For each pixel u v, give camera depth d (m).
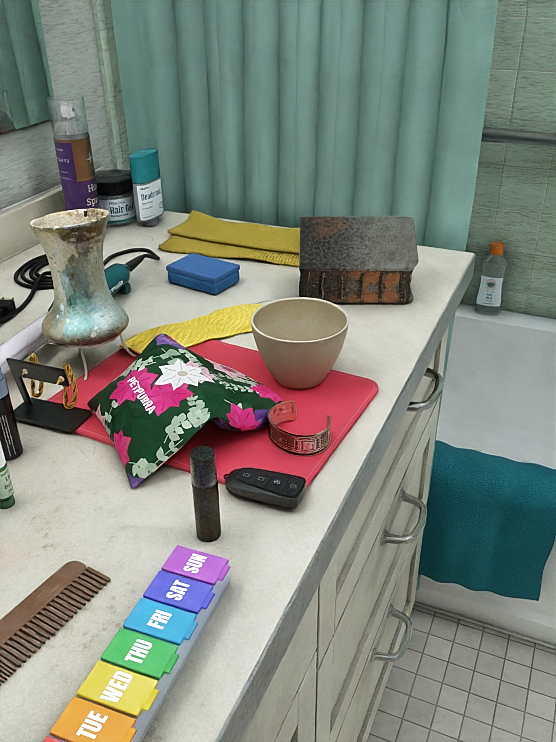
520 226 1.832
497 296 1.898
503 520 1.348
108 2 1.182
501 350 1.934
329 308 0.754
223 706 0.438
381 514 0.901
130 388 0.667
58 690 0.449
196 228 1.143
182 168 1.255
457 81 0.991
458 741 1.306
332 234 0.916
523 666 1.439
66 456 0.655
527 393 1.951
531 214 1.807
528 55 1.640
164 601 0.477
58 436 0.682
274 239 1.094
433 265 1.027
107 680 0.426
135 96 1.236
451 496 1.355
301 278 0.896
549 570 1.397
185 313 0.905
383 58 1.013
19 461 0.649
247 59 1.100
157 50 1.147
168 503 0.598
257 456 0.644
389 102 1.042
